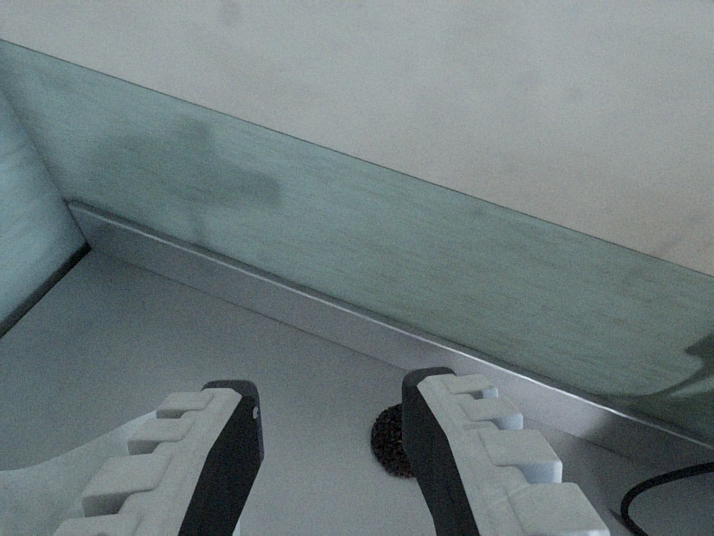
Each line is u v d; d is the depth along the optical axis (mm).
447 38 244
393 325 461
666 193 265
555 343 403
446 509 71
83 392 456
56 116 411
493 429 82
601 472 473
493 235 335
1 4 336
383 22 249
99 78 356
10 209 460
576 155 267
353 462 447
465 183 310
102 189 475
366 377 506
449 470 74
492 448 76
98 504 69
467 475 71
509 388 467
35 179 476
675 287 312
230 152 366
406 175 321
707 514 460
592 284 336
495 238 336
